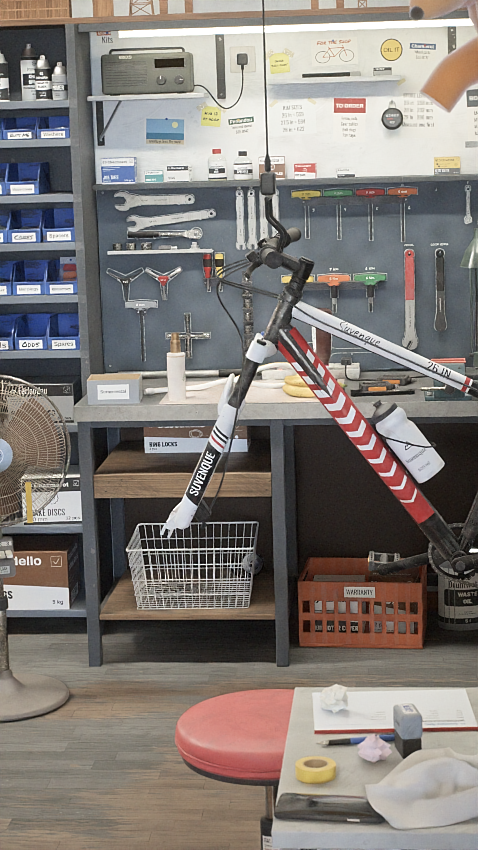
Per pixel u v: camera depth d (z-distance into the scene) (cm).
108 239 565.9
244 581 530.8
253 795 430.2
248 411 512.1
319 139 555.6
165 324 569.5
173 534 584.8
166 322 569.3
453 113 550.3
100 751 463.0
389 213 556.2
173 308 568.3
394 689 277.7
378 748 245.8
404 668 523.8
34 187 540.9
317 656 537.8
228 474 519.6
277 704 336.5
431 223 555.6
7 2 543.2
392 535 578.1
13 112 562.1
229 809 422.0
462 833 222.3
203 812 420.6
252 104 555.4
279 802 231.6
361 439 375.2
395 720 249.8
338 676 518.3
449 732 257.9
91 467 522.5
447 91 219.4
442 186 553.1
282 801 231.9
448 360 503.2
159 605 539.4
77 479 559.1
